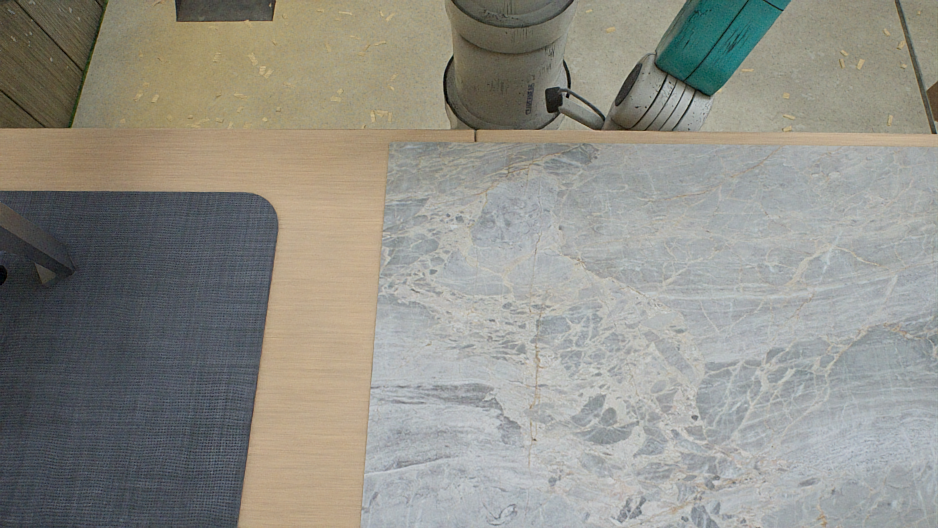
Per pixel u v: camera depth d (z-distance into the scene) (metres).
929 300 0.368
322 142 0.417
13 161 0.419
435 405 0.354
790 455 0.340
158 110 1.454
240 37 1.522
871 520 0.327
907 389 0.350
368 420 0.352
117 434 0.352
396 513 0.335
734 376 0.355
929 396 0.348
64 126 1.431
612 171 0.403
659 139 0.412
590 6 1.528
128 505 0.338
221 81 1.478
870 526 0.326
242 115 1.443
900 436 0.341
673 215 0.391
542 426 0.349
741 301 0.371
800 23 1.495
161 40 1.526
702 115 0.447
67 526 0.335
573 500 0.335
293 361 0.366
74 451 0.349
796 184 0.397
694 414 0.349
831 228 0.385
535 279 0.379
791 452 0.340
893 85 1.428
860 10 1.505
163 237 0.394
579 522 0.331
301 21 1.535
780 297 0.371
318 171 0.410
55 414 0.356
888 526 0.326
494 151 0.410
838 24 1.492
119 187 0.410
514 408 0.352
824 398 0.350
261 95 1.461
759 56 1.464
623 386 0.355
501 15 0.496
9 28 1.257
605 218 0.392
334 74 1.476
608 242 0.386
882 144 0.406
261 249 0.389
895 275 0.374
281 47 1.508
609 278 0.378
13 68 1.271
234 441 0.349
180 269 0.386
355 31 1.519
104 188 0.410
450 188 0.402
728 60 0.418
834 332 0.363
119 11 1.562
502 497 0.336
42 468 0.346
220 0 1.563
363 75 1.473
